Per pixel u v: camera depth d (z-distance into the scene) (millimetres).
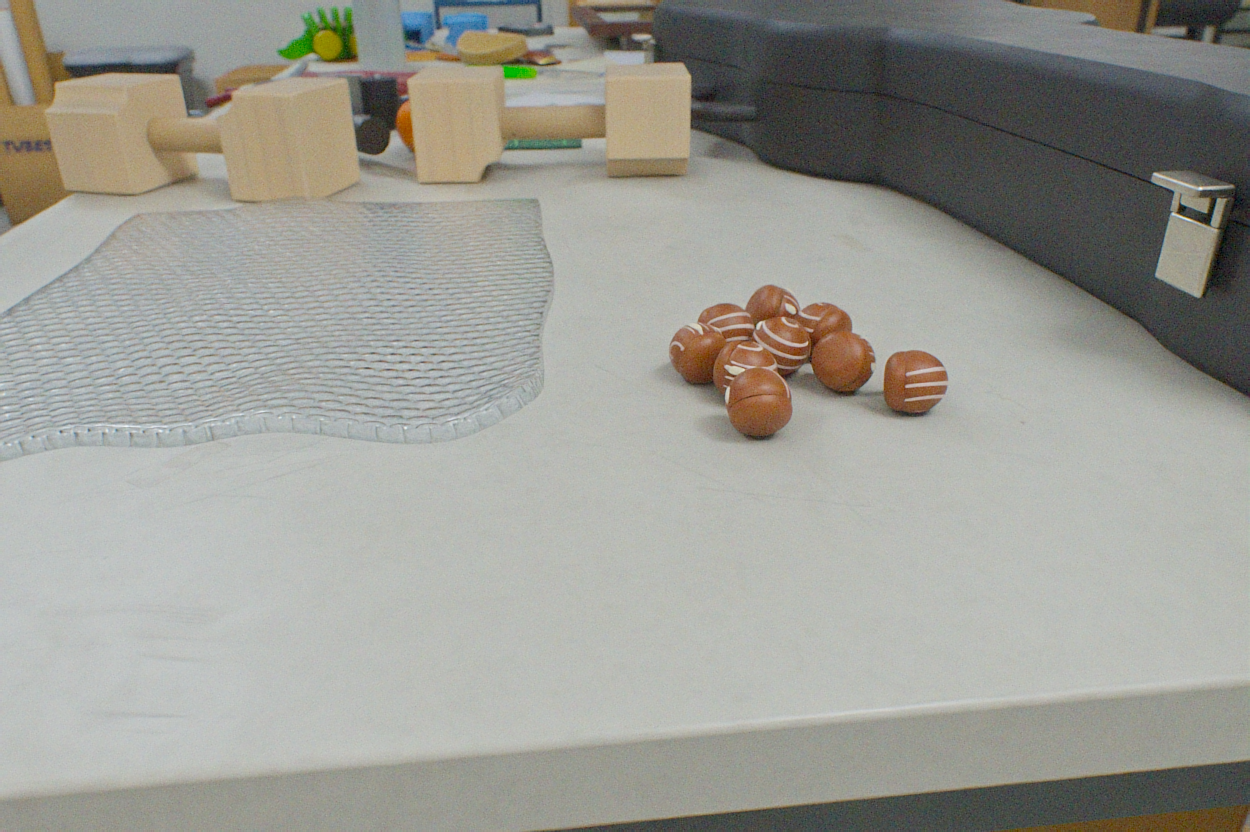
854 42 765
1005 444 394
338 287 586
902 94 742
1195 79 464
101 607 305
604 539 336
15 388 457
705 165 887
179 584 315
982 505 352
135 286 593
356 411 430
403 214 741
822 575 315
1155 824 603
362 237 685
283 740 253
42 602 307
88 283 599
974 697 264
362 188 822
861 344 426
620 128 810
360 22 1565
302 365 478
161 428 417
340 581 315
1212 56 549
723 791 266
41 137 3582
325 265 626
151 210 763
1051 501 354
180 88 843
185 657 283
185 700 267
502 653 282
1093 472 373
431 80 792
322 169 780
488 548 331
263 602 306
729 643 285
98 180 806
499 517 349
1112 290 520
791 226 696
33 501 364
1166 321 466
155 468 385
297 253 651
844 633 289
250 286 590
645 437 404
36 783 241
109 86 786
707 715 259
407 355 488
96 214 754
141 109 801
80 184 813
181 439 408
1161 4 6688
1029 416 417
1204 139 436
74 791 241
